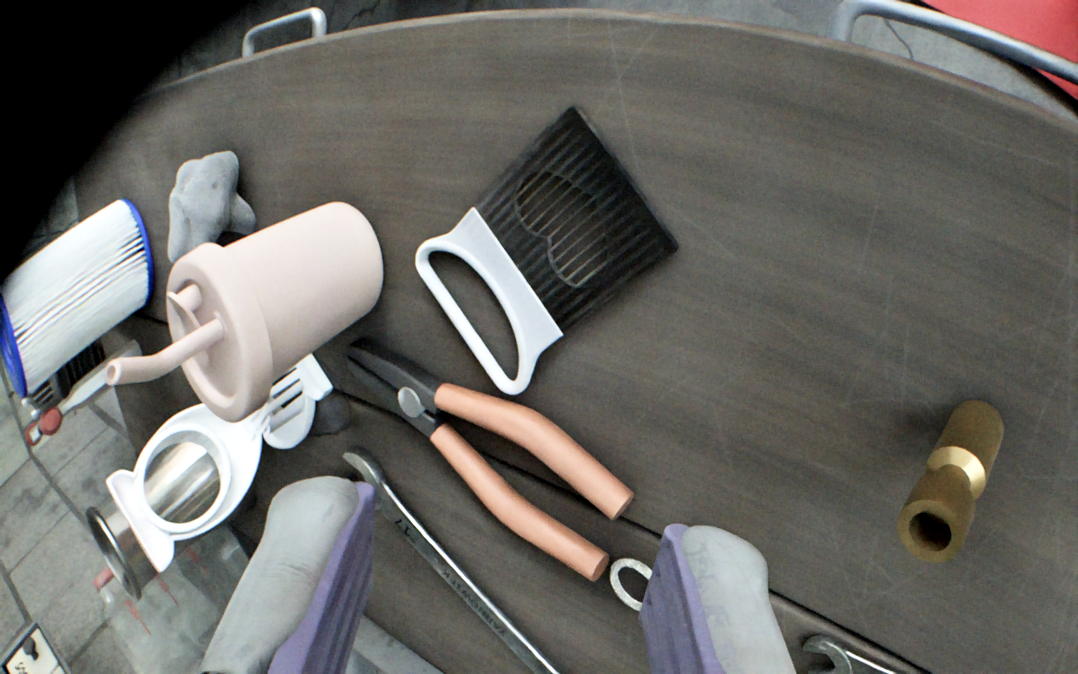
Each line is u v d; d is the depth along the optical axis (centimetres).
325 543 7.1
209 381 25.3
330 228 24.3
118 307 35.8
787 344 22.1
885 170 16.6
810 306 20.8
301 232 23.3
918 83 14.2
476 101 19.9
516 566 37.4
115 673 69.9
